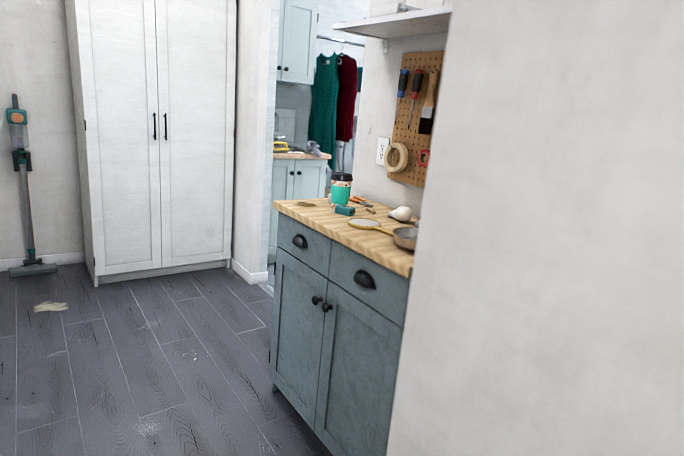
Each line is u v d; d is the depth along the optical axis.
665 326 0.674
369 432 1.379
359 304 1.354
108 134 2.633
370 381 1.353
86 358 2.111
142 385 1.955
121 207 2.783
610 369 0.742
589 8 0.724
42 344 2.193
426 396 1.102
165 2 2.613
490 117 0.886
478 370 0.963
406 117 1.677
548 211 0.804
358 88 3.815
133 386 1.944
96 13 2.447
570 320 0.788
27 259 3.009
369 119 1.886
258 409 1.868
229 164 3.106
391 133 1.780
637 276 0.697
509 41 0.841
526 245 0.844
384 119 1.808
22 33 2.690
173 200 2.956
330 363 1.522
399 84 1.636
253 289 3.017
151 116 2.732
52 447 1.600
